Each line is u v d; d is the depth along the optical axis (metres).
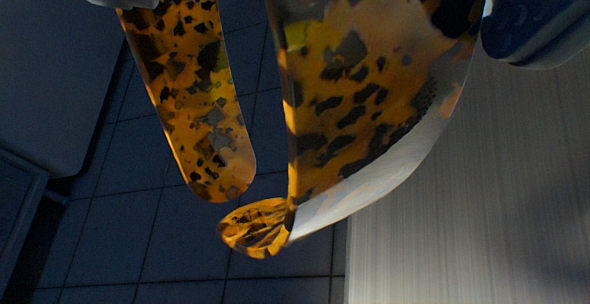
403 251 0.234
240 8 1.871
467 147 0.243
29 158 1.684
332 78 0.074
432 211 0.236
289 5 0.065
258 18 1.796
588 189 0.212
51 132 1.698
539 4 0.074
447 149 0.247
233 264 1.354
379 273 0.234
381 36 0.075
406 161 0.106
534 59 0.081
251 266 1.325
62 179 1.871
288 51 0.068
